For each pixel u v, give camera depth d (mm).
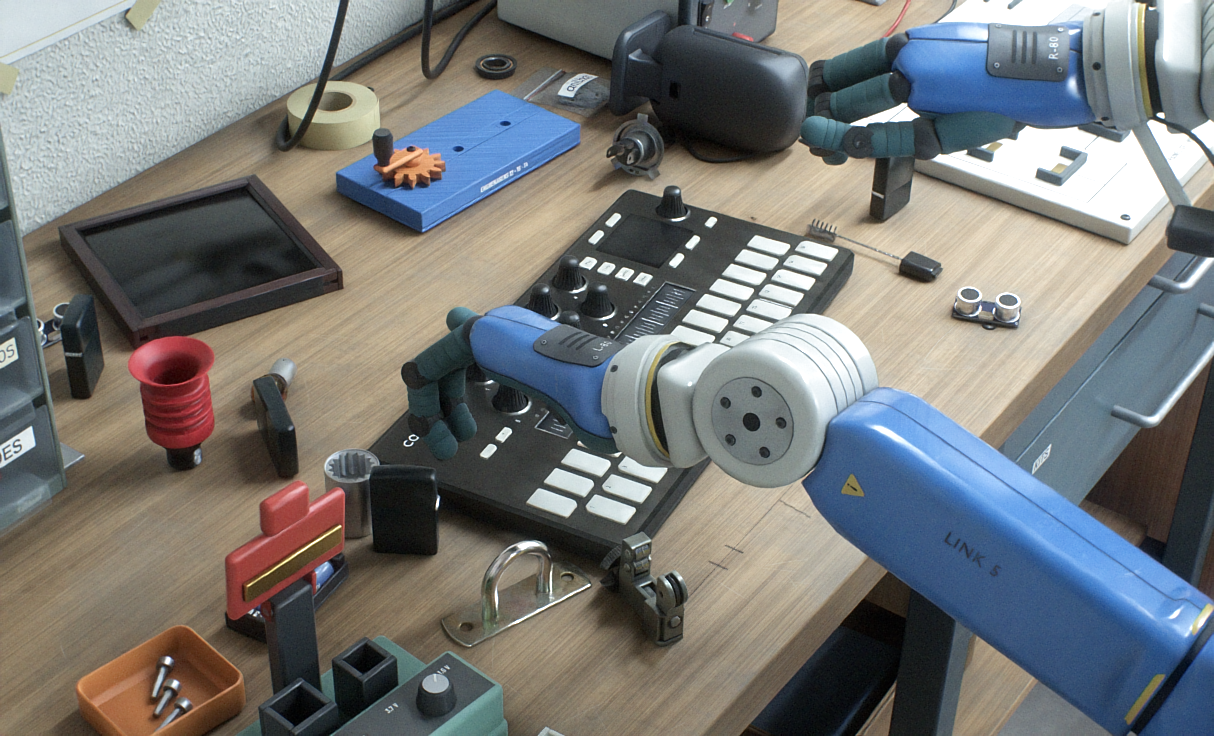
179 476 1163
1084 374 1491
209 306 1281
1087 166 1456
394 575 1096
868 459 870
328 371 1252
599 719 1009
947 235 1403
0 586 1082
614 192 1442
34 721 1000
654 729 1004
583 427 951
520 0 1631
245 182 1411
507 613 1069
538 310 1267
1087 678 844
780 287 1304
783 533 1132
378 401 1227
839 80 993
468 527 1131
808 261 1331
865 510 879
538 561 1071
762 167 1476
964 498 854
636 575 1064
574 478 1135
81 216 1400
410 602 1078
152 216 1377
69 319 1195
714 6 1551
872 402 895
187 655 1035
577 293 1295
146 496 1147
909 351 1284
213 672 1023
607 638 1058
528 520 1112
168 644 1029
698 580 1098
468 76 1587
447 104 1547
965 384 1255
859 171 1475
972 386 1253
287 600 939
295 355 1266
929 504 860
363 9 1607
